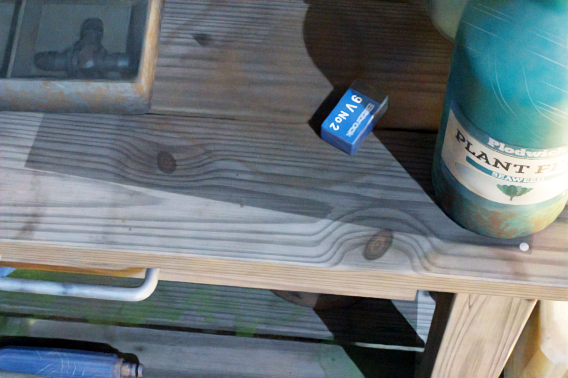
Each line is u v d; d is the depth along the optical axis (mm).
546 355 1000
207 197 668
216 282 789
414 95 698
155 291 1230
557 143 534
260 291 1224
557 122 513
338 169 674
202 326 1217
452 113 564
